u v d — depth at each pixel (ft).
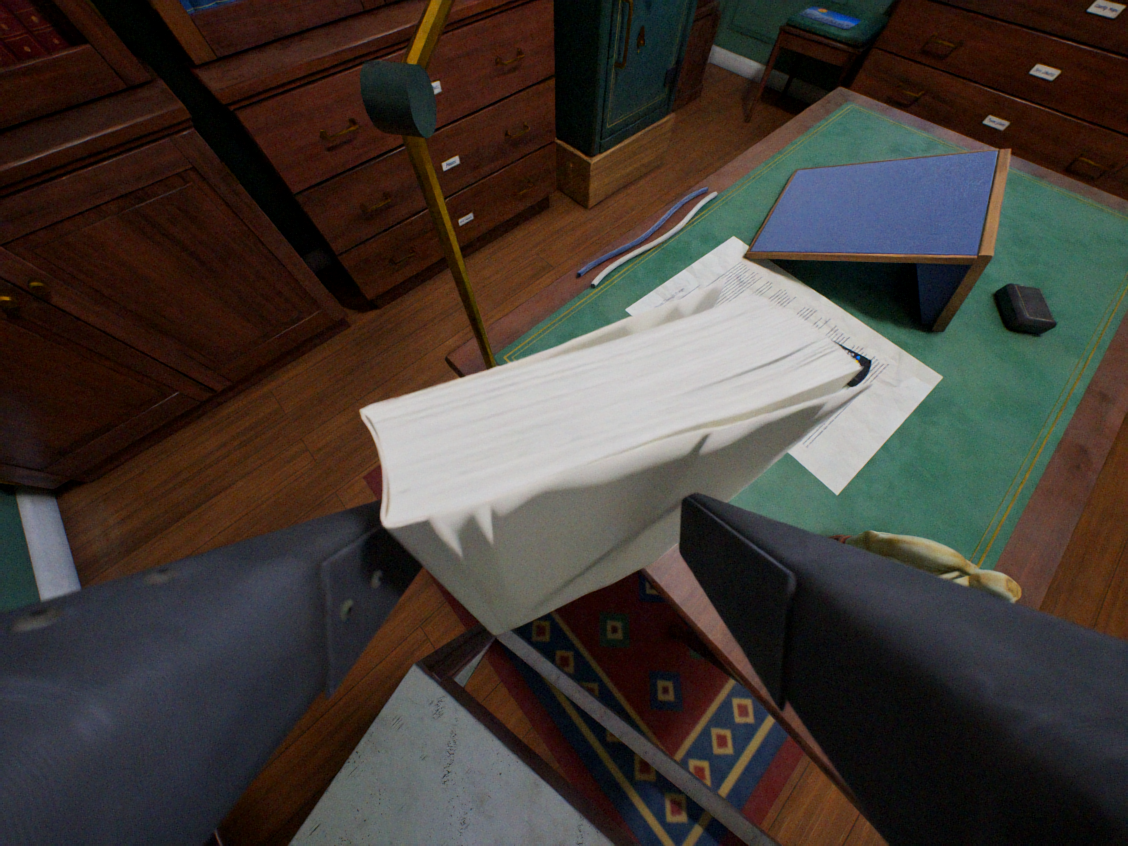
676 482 0.302
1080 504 1.517
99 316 3.119
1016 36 3.958
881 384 1.774
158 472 4.179
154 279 3.208
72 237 2.722
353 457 4.240
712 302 0.369
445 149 4.185
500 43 3.825
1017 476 1.569
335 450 4.280
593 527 0.325
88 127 2.500
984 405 1.720
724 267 2.129
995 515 1.497
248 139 3.347
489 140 4.479
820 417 0.300
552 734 3.114
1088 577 3.618
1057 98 4.006
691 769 3.003
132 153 2.645
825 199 2.170
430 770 1.310
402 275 4.942
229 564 0.182
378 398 4.583
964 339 1.890
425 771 1.309
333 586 0.200
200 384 4.085
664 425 0.232
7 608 3.125
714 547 0.283
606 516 0.314
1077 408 1.712
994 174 1.823
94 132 2.472
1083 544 3.754
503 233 5.862
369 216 4.111
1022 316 1.855
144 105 2.623
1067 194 2.400
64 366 3.187
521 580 0.372
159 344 3.558
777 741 3.077
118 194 2.731
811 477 1.575
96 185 2.631
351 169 3.703
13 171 2.346
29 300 2.782
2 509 3.605
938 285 1.764
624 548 0.460
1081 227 2.259
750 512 0.291
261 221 3.451
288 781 3.000
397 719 1.375
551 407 0.236
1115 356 1.839
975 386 1.766
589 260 2.168
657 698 3.213
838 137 2.710
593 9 4.083
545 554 0.330
